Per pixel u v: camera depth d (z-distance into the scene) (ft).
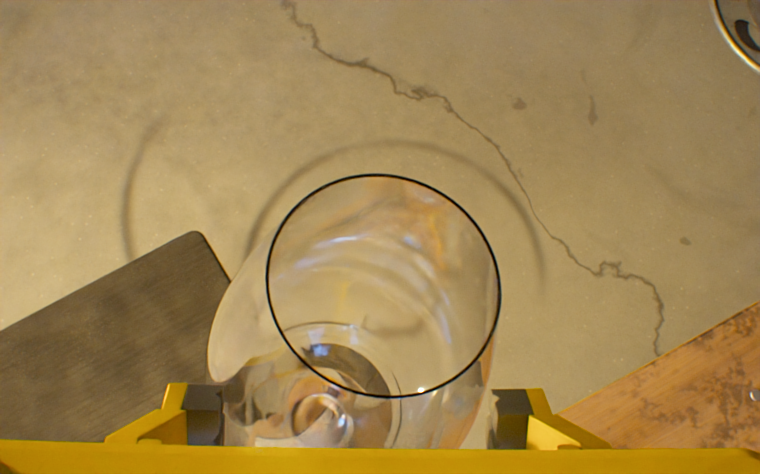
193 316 5.704
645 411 2.526
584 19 6.601
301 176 6.083
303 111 6.256
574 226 6.020
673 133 6.292
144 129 6.171
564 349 5.723
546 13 6.608
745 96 6.422
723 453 0.810
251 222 5.956
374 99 6.306
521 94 6.359
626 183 6.143
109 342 5.626
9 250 5.834
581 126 6.286
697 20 6.638
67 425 5.436
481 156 6.178
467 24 6.549
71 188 6.002
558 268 5.912
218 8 6.533
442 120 6.265
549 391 5.625
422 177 6.109
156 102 6.247
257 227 5.945
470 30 6.532
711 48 6.555
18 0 6.517
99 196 5.988
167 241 5.892
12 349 5.588
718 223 6.062
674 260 5.958
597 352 5.722
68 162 6.068
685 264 5.950
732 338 2.609
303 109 6.261
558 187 6.116
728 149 6.264
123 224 5.923
